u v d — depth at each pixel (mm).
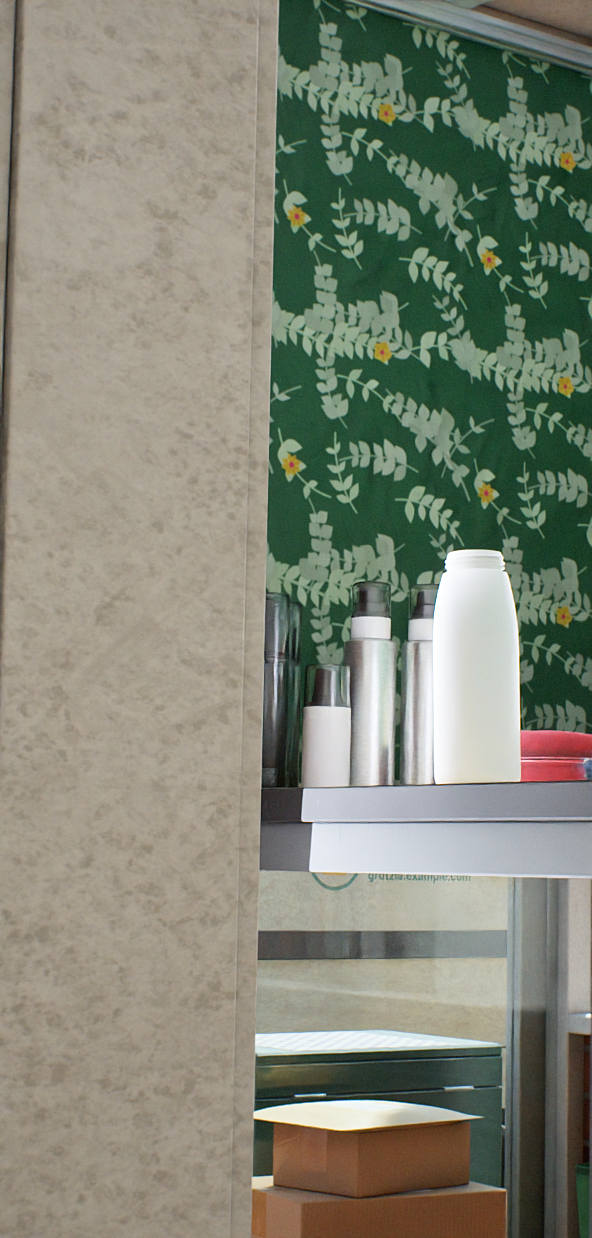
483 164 2105
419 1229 3000
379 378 2013
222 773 989
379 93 2037
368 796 1473
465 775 1488
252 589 1012
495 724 1501
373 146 2029
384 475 2008
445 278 2067
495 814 1370
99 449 965
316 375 1972
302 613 1944
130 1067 951
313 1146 3022
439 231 2067
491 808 1374
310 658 1945
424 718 1714
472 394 2076
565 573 2127
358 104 2022
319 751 1683
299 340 1964
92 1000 943
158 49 998
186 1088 966
